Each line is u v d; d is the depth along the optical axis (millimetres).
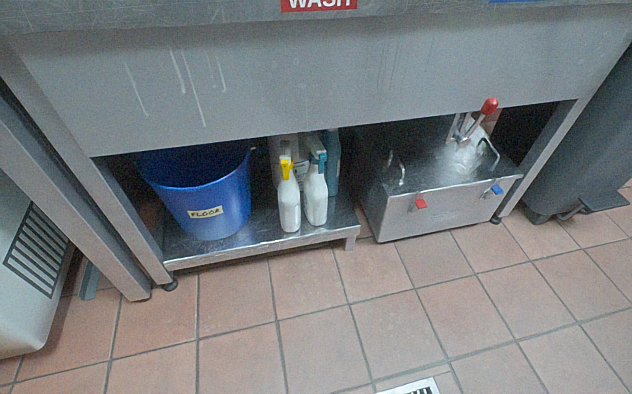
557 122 840
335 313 911
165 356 818
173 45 461
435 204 952
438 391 793
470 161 970
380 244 1072
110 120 517
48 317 778
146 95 503
